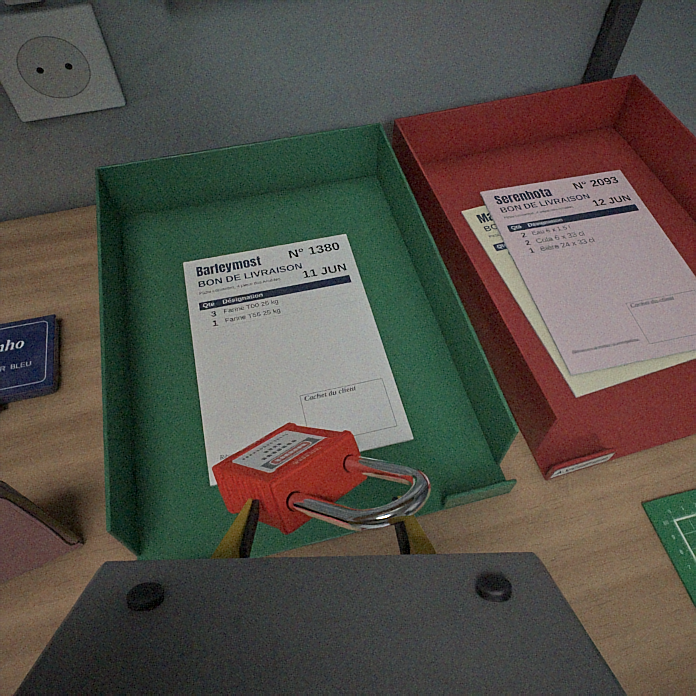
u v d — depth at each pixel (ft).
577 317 1.624
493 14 1.752
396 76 1.830
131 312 1.637
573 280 1.696
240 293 1.668
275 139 1.750
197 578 0.352
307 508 0.616
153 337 1.592
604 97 1.983
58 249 1.774
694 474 1.404
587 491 1.379
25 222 1.834
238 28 1.578
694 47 2.068
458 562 0.369
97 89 1.574
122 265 1.721
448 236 1.607
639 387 1.521
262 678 0.274
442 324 1.583
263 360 1.547
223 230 1.810
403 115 1.956
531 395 1.350
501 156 2.011
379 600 0.331
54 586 1.253
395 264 1.742
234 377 1.518
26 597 1.241
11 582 1.257
